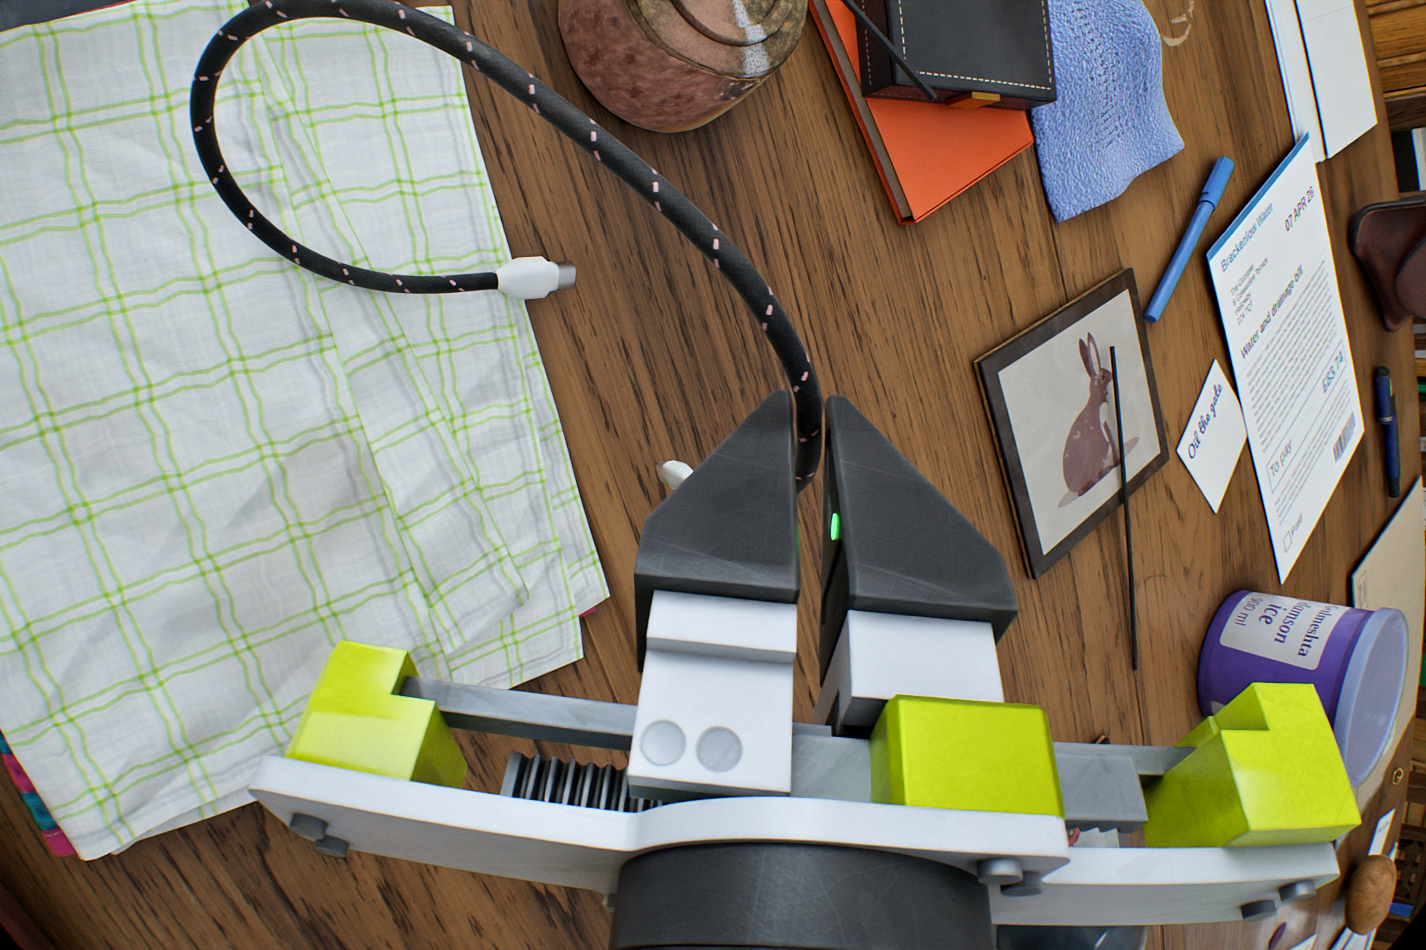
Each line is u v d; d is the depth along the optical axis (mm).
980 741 99
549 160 265
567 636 267
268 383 211
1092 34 408
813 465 173
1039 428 392
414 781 113
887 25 302
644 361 286
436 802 102
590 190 273
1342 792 97
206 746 203
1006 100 344
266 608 211
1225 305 491
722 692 113
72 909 193
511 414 253
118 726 191
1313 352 579
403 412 233
